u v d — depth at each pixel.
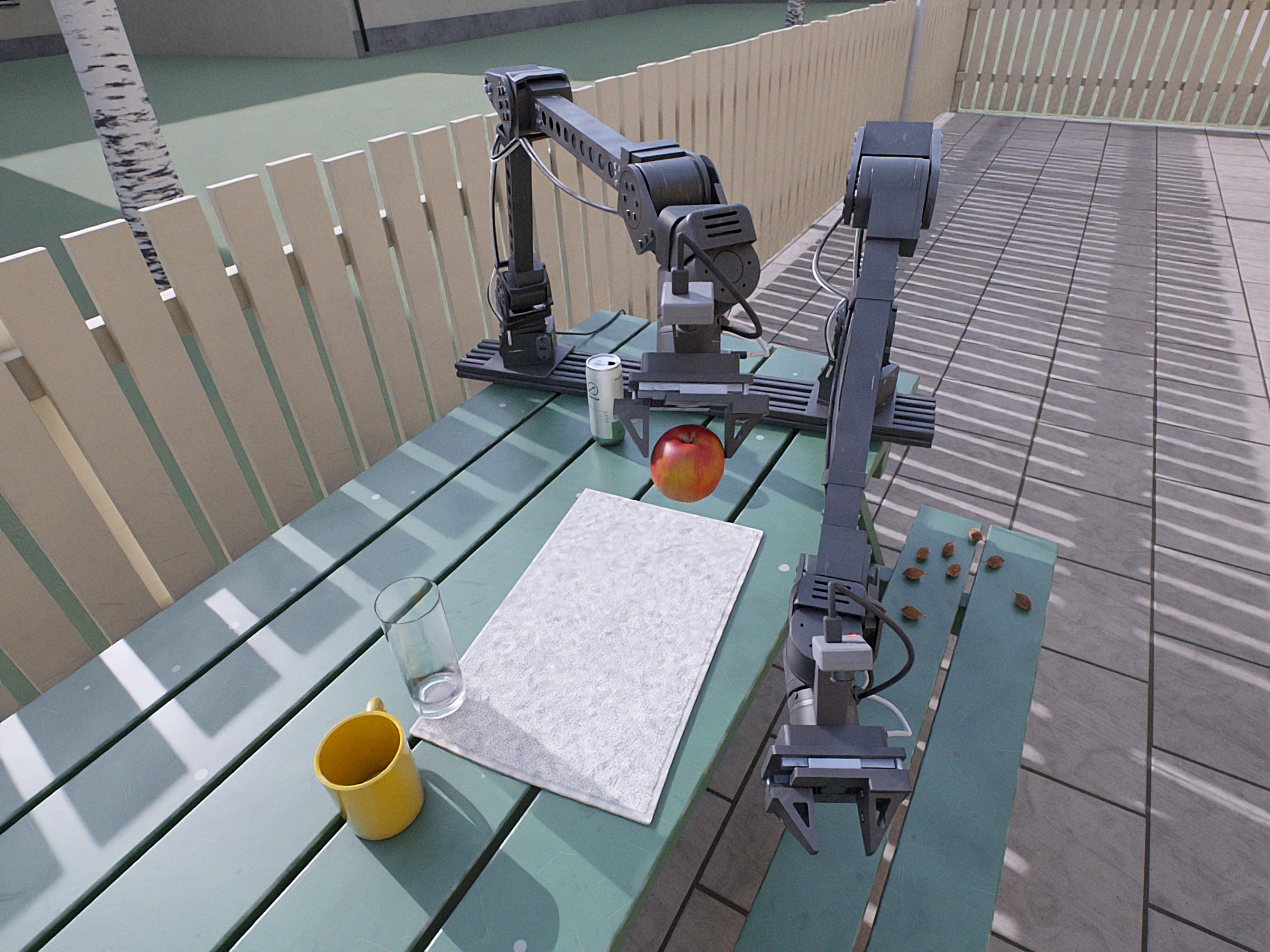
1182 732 1.503
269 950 0.593
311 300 1.469
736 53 2.778
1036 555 1.343
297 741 0.755
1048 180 4.883
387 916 0.612
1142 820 1.357
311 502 1.597
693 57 2.507
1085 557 1.936
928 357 2.891
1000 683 1.117
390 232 1.602
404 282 1.669
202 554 1.401
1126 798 1.393
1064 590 1.843
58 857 0.663
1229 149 5.397
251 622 0.896
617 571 0.937
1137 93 6.069
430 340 1.777
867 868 0.902
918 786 0.987
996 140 5.890
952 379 2.744
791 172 3.653
